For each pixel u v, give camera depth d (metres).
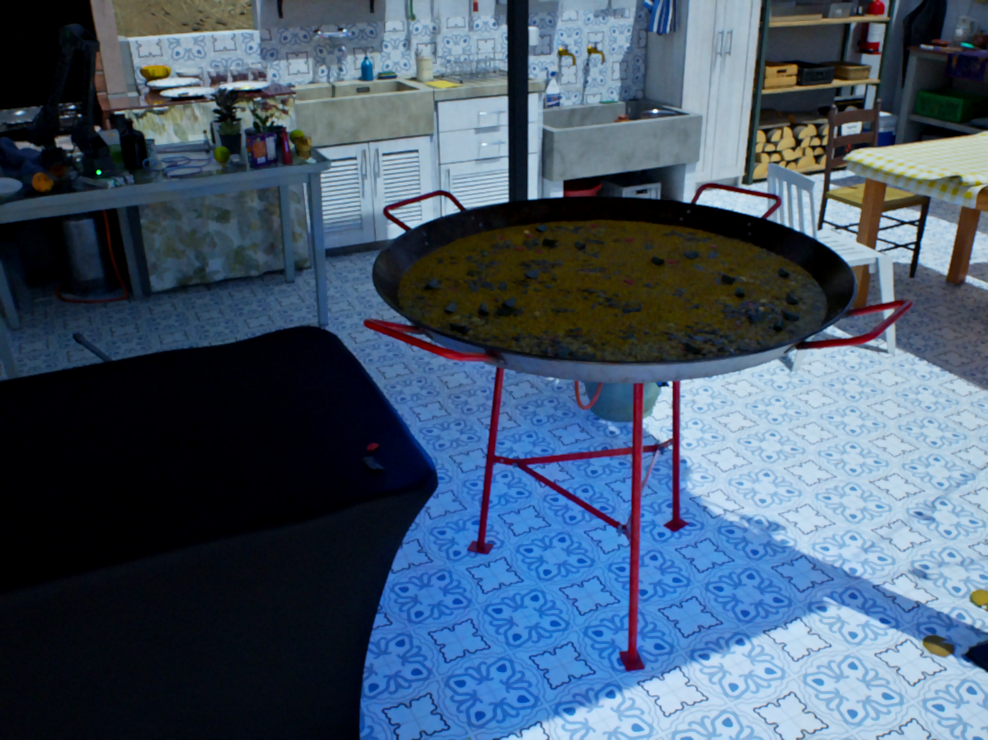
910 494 2.959
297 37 5.122
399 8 5.312
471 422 3.428
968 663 2.274
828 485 3.016
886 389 3.627
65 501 1.669
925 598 2.500
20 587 1.444
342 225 5.084
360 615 1.842
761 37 6.016
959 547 2.702
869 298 4.505
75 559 1.509
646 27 6.079
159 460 1.796
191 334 4.199
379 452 1.817
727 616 2.451
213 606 1.639
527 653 2.337
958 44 6.552
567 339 1.931
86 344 2.586
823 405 3.514
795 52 6.709
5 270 4.809
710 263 2.334
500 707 2.175
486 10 5.548
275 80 4.869
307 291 4.674
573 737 2.091
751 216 2.520
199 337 4.167
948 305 4.414
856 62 7.007
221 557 1.593
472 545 2.741
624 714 2.150
